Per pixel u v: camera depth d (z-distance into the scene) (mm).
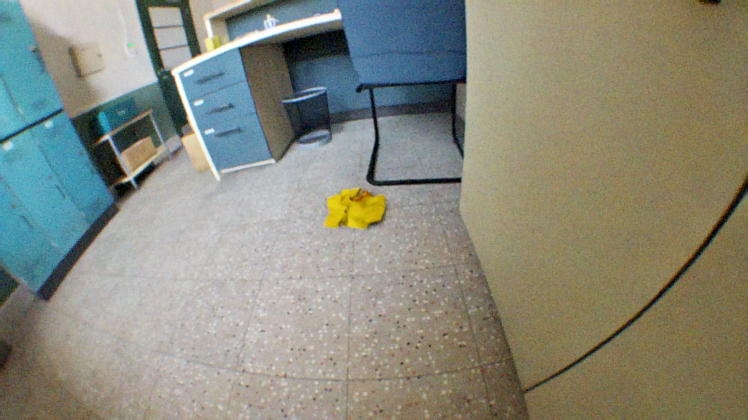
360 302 620
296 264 744
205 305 628
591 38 141
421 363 476
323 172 1201
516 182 365
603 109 157
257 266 750
